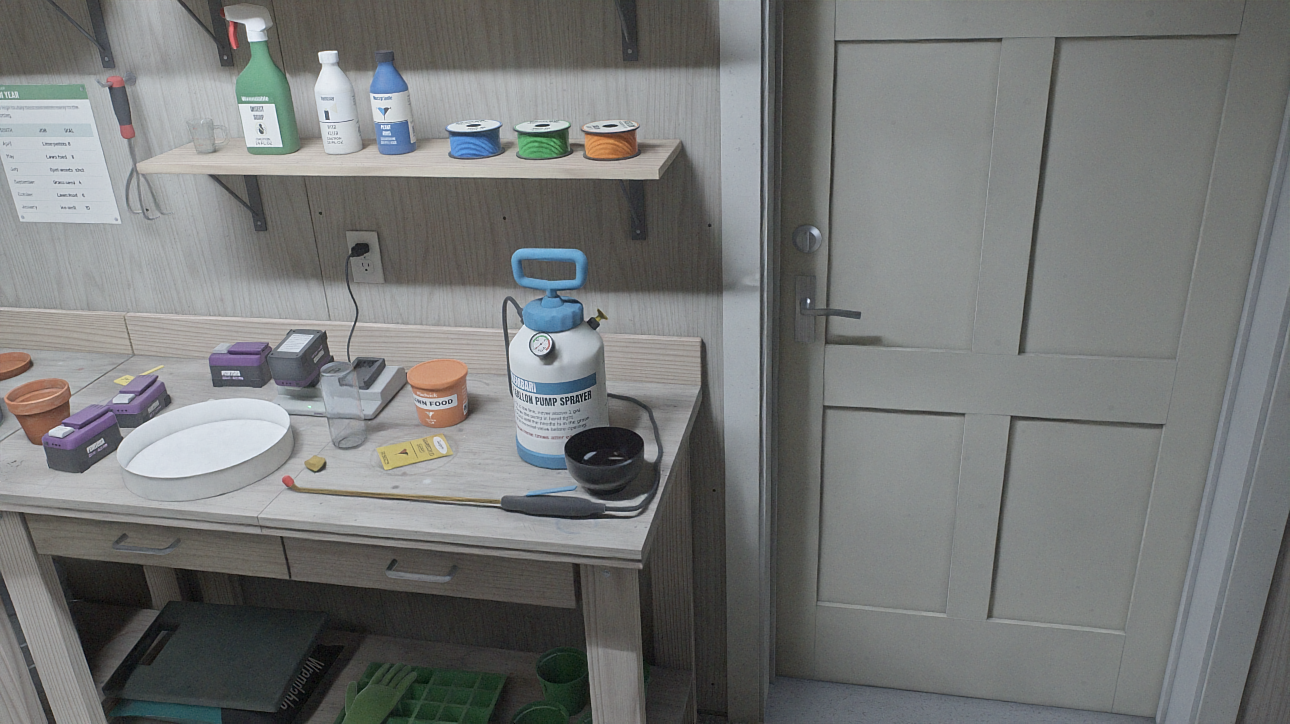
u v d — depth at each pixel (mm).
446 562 1762
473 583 1769
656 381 2134
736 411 2135
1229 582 2064
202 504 1784
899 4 1904
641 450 1729
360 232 2153
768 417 2199
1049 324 2108
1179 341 2064
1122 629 2367
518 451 1878
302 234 2190
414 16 1943
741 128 1890
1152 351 2086
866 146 2037
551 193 2033
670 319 2092
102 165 2221
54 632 2051
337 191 2131
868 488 2354
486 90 1974
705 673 2458
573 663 2333
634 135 1814
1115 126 1926
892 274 2133
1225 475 2081
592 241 2057
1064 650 2407
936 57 1941
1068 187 1989
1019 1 1860
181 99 2118
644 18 1856
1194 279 1997
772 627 2519
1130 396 2121
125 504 1796
